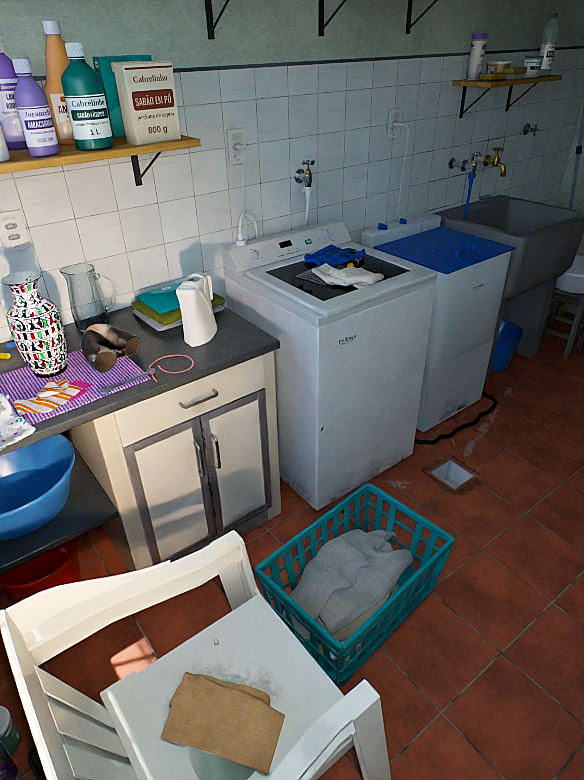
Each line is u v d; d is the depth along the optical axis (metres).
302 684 1.196
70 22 1.542
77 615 1.117
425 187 2.759
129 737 1.113
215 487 1.925
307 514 2.267
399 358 2.122
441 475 2.550
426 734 1.549
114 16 1.601
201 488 1.889
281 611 1.864
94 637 1.820
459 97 2.628
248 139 2.039
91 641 1.808
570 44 2.976
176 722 0.980
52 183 1.694
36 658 1.098
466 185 2.955
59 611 1.127
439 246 2.471
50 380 1.565
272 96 2.023
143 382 1.578
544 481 2.405
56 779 0.781
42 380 1.590
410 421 2.387
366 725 0.981
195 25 1.750
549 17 2.775
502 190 3.180
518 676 1.682
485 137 2.877
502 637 1.791
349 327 1.856
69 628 1.152
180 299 1.682
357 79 2.222
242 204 2.146
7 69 1.420
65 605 1.130
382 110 2.372
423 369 2.266
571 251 2.861
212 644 1.279
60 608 1.126
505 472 2.458
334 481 2.221
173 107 1.565
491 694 1.638
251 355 1.728
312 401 1.955
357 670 1.692
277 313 1.933
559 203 3.613
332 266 2.063
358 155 2.399
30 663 1.015
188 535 1.955
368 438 2.237
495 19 2.550
